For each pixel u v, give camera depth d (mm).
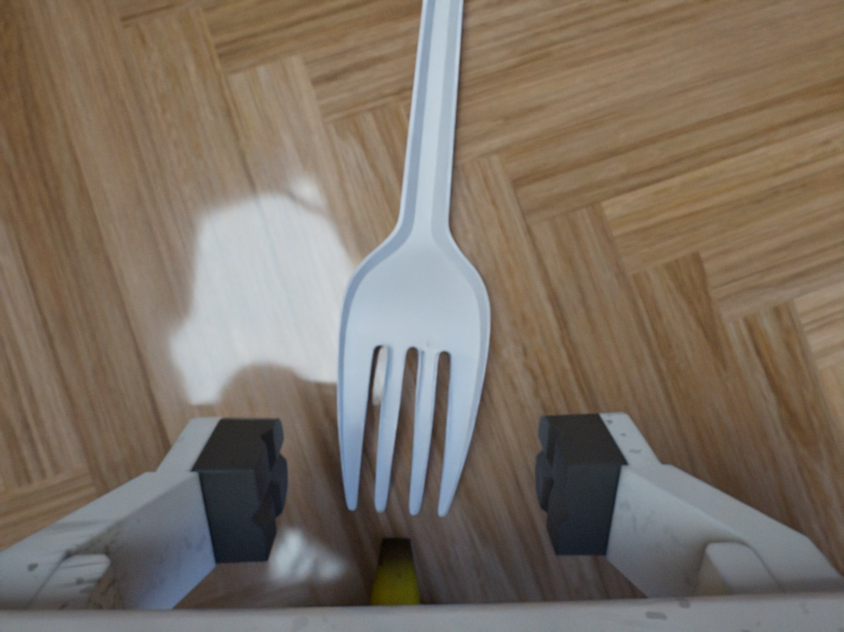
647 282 154
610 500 85
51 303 145
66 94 148
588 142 155
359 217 151
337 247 150
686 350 154
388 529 146
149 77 149
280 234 149
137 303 146
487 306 133
